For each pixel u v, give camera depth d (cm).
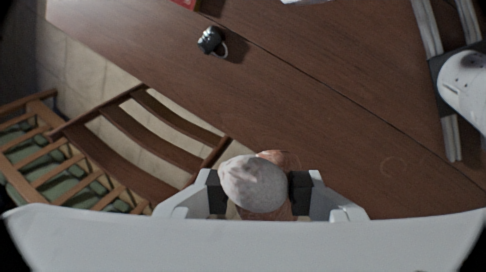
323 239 6.5
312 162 47.7
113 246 6.3
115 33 51.0
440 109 33.3
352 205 8.9
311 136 45.4
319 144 45.5
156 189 54.1
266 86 44.3
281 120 46.2
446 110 33.0
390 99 37.8
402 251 5.8
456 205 40.6
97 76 162.6
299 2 23.0
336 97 40.8
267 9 38.7
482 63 23.0
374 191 45.6
